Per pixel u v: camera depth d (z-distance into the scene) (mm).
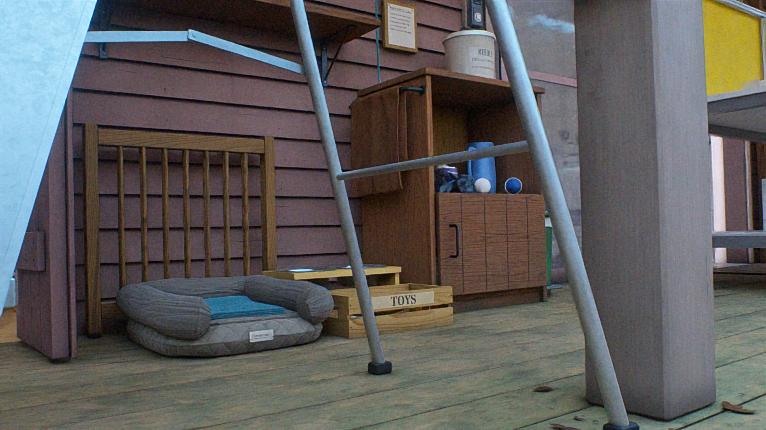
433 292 1802
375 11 2361
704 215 927
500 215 2186
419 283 2072
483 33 2396
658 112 867
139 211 1911
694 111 918
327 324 1723
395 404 1002
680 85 897
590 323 773
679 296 880
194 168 2020
